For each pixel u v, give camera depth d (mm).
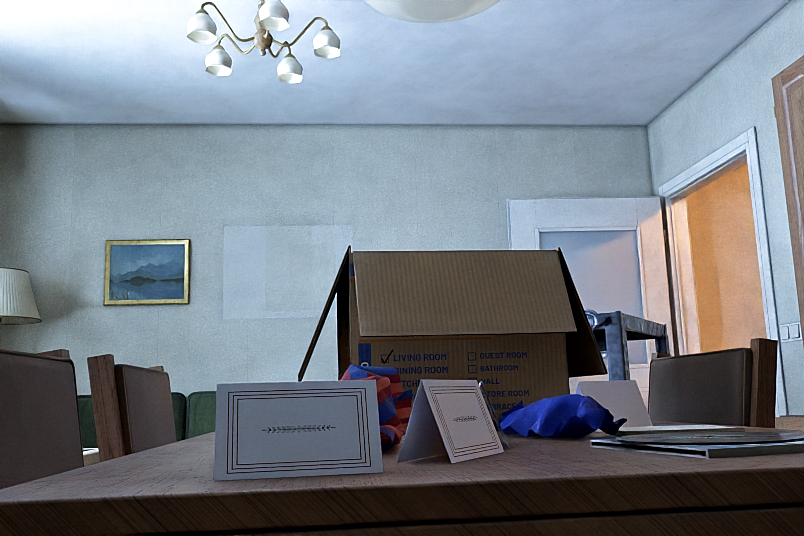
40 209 4671
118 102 4466
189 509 500
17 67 3968
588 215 4780
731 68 4066
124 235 4692
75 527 492
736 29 3804
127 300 4616
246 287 4708
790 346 3583
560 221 4763
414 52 3943
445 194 4931
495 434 763
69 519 492
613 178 5059
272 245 4768
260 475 577
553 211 4771
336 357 4686
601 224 4775
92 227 4682
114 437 1120
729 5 3563
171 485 555
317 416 607
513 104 4694
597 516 526
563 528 521
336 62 4030
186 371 4588
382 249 4829
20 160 4711
